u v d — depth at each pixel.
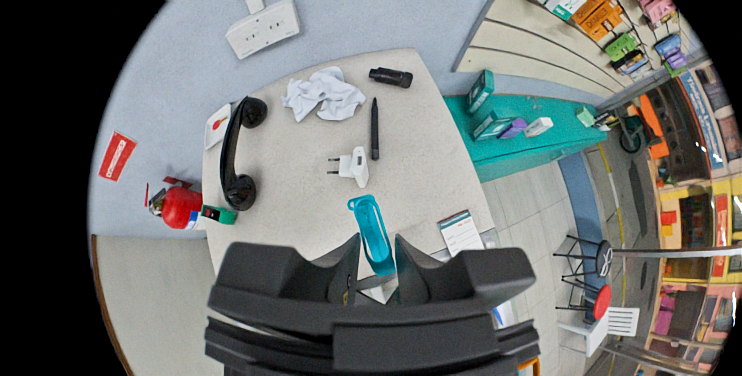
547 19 0.232
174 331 0.272
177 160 0.223
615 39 0.206
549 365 1.423
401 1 0.203
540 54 0.391
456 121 0.598
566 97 0.773
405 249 0.107
